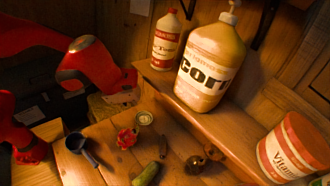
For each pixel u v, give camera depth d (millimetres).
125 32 834
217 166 515
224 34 234
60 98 895
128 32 803
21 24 177
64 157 406
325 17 134
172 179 447
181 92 353
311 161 131
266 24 254
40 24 234
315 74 197
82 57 238
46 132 579
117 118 625
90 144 486
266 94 308
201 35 252
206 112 357
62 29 1067
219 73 256
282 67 253
